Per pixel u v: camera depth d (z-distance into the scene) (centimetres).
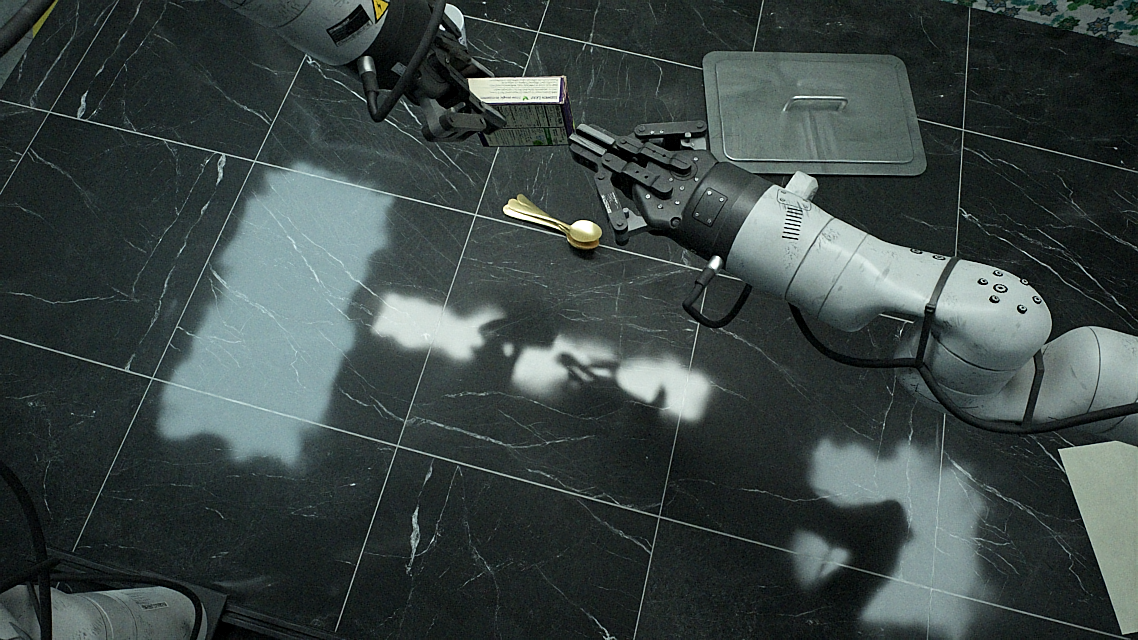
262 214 91.6
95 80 98.4
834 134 96.4
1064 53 103.6
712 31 103.4
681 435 82.8
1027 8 103.7
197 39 101.2
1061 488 81.5
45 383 83.3
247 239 90.3
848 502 80.5
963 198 94.6
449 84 51.3
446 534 78.4
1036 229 93.2
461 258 90.0
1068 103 100.5
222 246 89.9
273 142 95.4
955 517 80.1
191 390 83.4
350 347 85.7
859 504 80.4
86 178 93.0
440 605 75.9
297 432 82.0
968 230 92.9
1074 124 99.2
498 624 75.4
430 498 79.7
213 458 80.7
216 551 77.3
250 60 100.0
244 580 76.3
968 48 103.4
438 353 85.6
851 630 75.8
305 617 75.2
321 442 81.6
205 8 103.1
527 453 81.7
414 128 96.6
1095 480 81.8
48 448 80.7
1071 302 89.6
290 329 86.3
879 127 97.0
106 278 88.1
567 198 93.3
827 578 77.6
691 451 82.2
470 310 87.6
